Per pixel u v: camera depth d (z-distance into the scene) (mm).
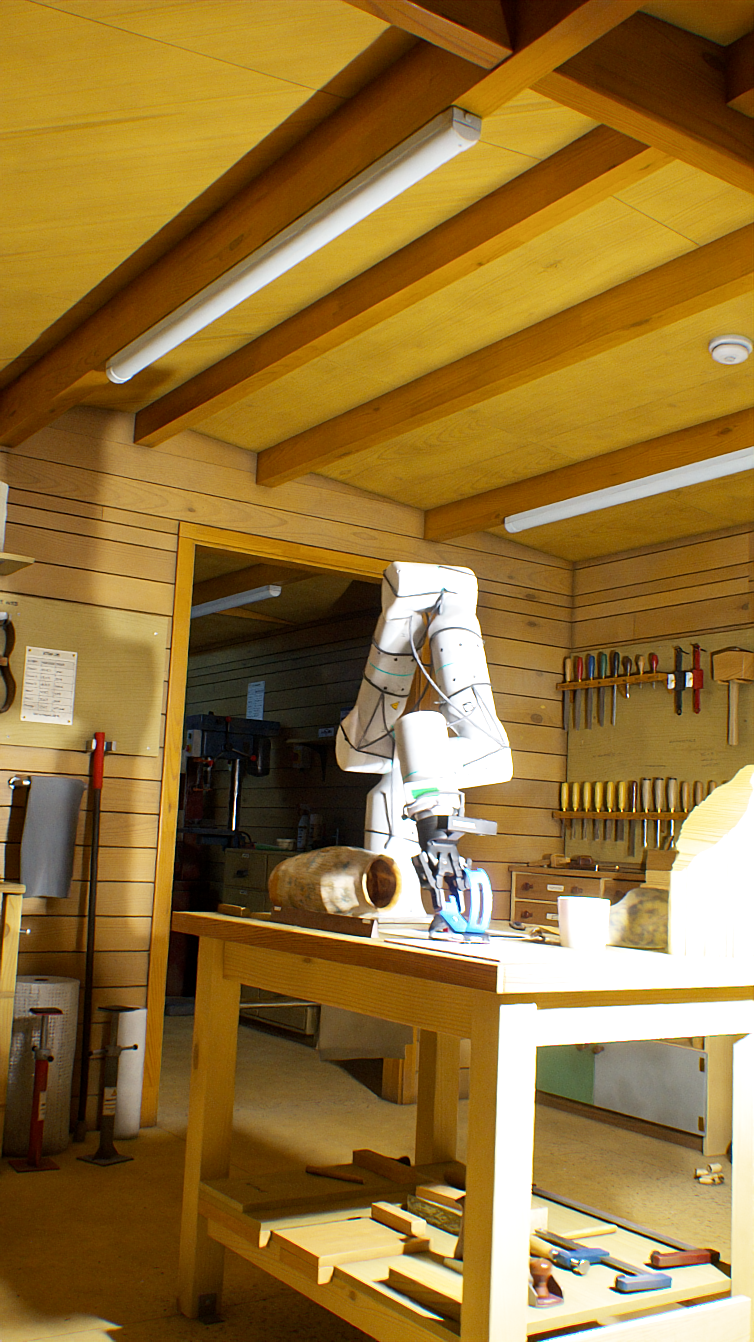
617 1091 4550
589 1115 4717
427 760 2364
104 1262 2900
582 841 5267
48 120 2456
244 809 7759
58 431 4281
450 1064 2991
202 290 2898
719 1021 2193
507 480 4638
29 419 3884
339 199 2415
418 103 2213
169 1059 5537
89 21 2141
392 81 2294
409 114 2233
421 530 5092
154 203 2827
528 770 5301
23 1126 3798
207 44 2220
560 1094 4787
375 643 2703
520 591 5354
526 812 5277
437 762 2366
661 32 2193
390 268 3149
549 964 1905
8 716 4091
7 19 2127
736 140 2281
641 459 4119
